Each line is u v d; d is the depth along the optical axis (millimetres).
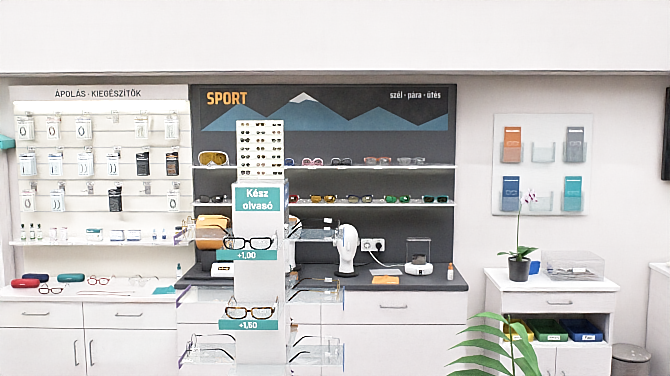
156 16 3216
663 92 3605
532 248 3528
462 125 3653
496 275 3577
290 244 3477
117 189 3660
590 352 3391
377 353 3319
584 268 3423
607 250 3731
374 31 3204
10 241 3629
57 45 3245
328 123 3645
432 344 3306
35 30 3237
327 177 3686
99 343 3427
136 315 3363
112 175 3625
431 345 3307
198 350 1808
